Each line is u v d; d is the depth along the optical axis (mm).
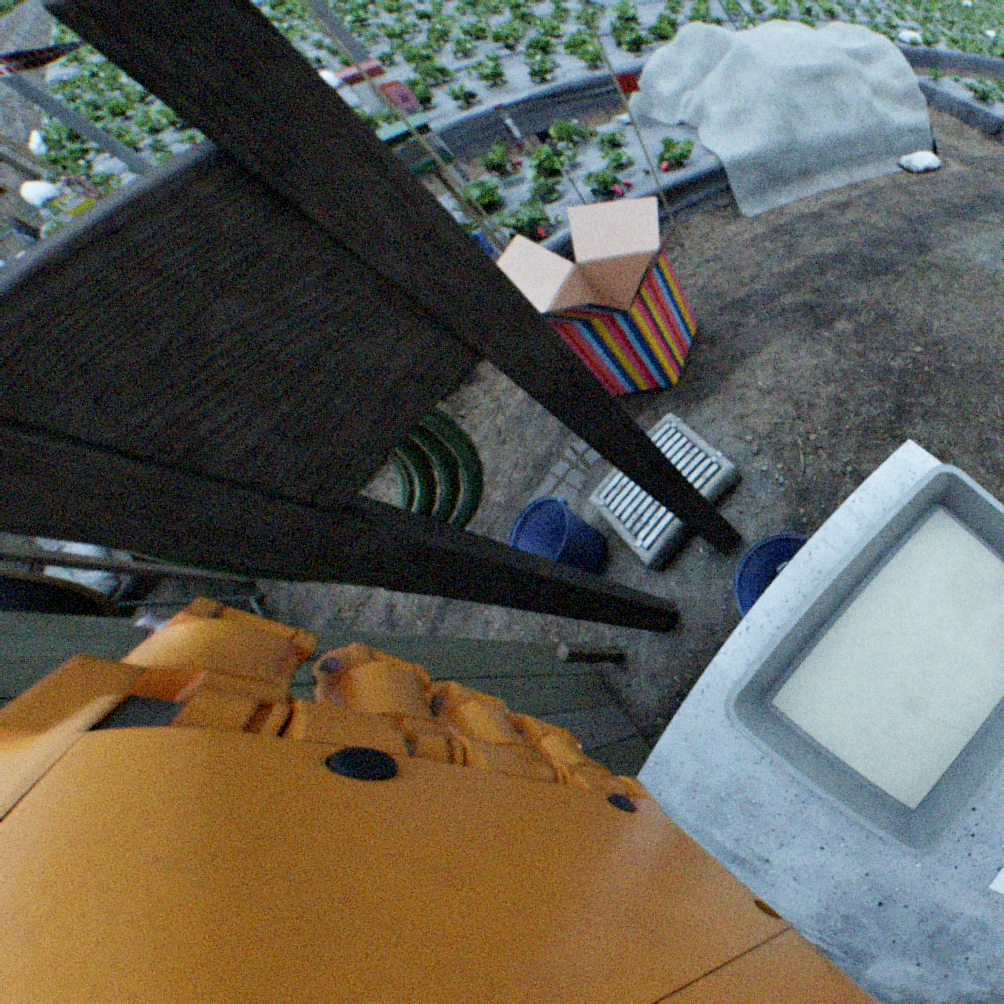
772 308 1211
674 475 626
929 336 1373
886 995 273
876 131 1304
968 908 311
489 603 332
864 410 1255
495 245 594
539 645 685
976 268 1529
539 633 841
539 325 206
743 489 1112
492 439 806
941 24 2379
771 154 1068
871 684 312
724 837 266
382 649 259
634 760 786
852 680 309
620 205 560
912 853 261
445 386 161
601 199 748
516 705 498
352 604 532
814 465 1183
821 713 298
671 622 983
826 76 1198
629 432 444
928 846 266
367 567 153
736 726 243
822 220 1346
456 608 718
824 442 1202
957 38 2115
